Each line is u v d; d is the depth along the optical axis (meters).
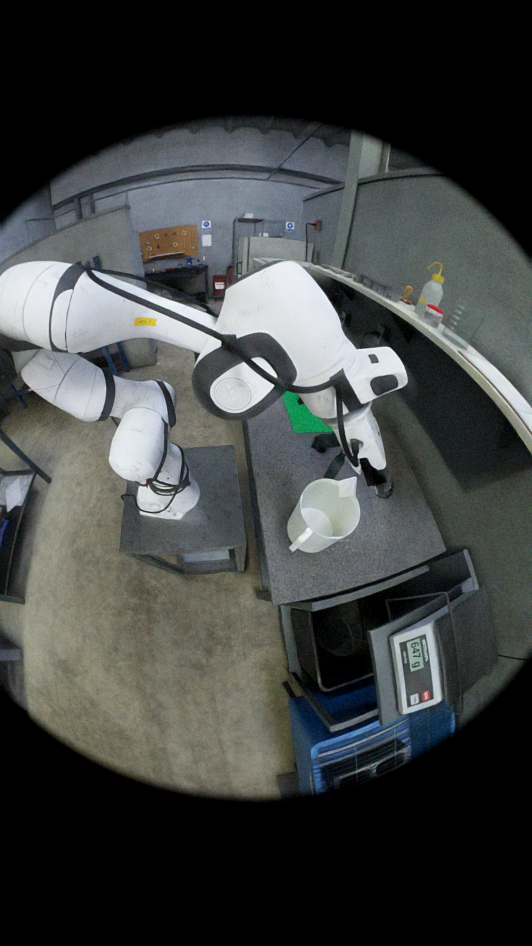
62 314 0.141
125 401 0.395
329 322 0.171
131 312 0.212
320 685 0.581
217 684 0.884
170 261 3.876
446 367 0.581
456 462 0.592
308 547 0.564
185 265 4.042
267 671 0.951
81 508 1.490
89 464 1.746
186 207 2.812
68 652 0.822
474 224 0.210
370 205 0.592
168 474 0.516
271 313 0.163
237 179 2.371
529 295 0.176
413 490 0.743
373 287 0.630
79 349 0.190
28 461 1.310
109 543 1.360
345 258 1.004
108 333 0.204
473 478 0.516
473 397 0.489
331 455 0.825
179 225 3.159
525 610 0.218
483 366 0.329
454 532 0.586
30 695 0.467
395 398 0.908
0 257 1.184
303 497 0.586
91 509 1.497
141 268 1.944
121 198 2.195
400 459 0.833
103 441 1.911
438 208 0.290
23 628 0.802
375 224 0.640
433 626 0.322
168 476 0.523
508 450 0.375
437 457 0.686
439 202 0.267
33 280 0.110
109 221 1.113
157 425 0.402
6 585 0.836
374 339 0.925
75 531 1.370
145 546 0.599
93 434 1.960
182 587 1.247
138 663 0.902
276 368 0.187
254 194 2.723
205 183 2.374
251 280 0.146
